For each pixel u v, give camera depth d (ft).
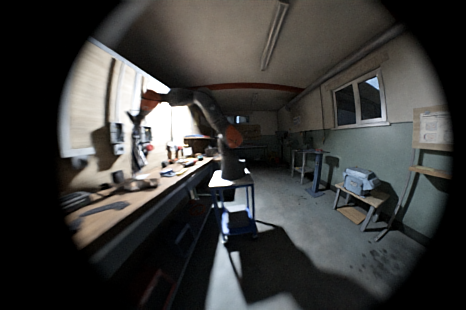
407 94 1.201
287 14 1.794
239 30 2.541
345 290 0.782
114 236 0.363
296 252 2.180
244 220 2.805
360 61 2.480
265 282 1.429
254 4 1.520
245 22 2.196
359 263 1.199
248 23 2.244
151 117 2.380
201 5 1.326
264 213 4.319
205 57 3.819
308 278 1.347
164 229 2.373
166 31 1.798
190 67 4.303
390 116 1.970
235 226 2.759
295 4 1.394
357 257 1.375
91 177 0.686
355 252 1.537
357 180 2.611
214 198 2.288
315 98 6.542
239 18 2.014
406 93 1.223
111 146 1.149
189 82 5.802
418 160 1.126
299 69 5.049
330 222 3.047
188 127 5.026
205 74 5.308
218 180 2.589
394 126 1.879
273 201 5.283
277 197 5.666
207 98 1.699
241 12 1.787
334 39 2.343
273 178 8.770
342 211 3.383
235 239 2.863
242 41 3.132
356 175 2.650
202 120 7.057
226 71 5.357
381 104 2.300
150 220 0.945
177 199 1.739
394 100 1.691
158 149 2.784
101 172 0.896
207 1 1.248
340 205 3.879
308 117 7.883
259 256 2.201
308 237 2.645
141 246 1.329
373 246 1.412
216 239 2.795
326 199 4.675
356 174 2.667
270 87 7.362
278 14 1.770
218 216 2.375
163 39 2.065
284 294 1.098
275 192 6.290
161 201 1.210
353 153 3.957
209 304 0.858
